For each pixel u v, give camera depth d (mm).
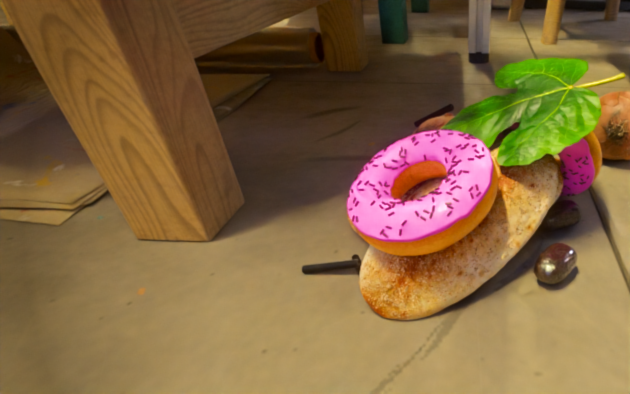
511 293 298
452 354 254
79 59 255
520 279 310
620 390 235
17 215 366
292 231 356
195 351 252
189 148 312
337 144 501
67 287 295
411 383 237
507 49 926
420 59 842
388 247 255
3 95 614
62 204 375
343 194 407
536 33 1085
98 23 242
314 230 357
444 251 277
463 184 252
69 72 259
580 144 331
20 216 365
